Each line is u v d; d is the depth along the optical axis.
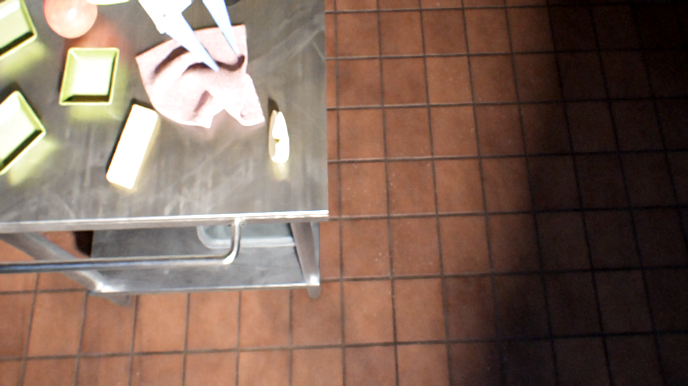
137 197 0.898
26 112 0.934
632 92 1.971
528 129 1.923
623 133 1.920
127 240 1.546
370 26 2.053
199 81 0.934
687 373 1.669
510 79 1.985
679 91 1.974
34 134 0.927
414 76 1.987
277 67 0.976
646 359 1.681
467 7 2.082
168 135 0.933
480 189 1.852
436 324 1.711
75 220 0.886
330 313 1.720
